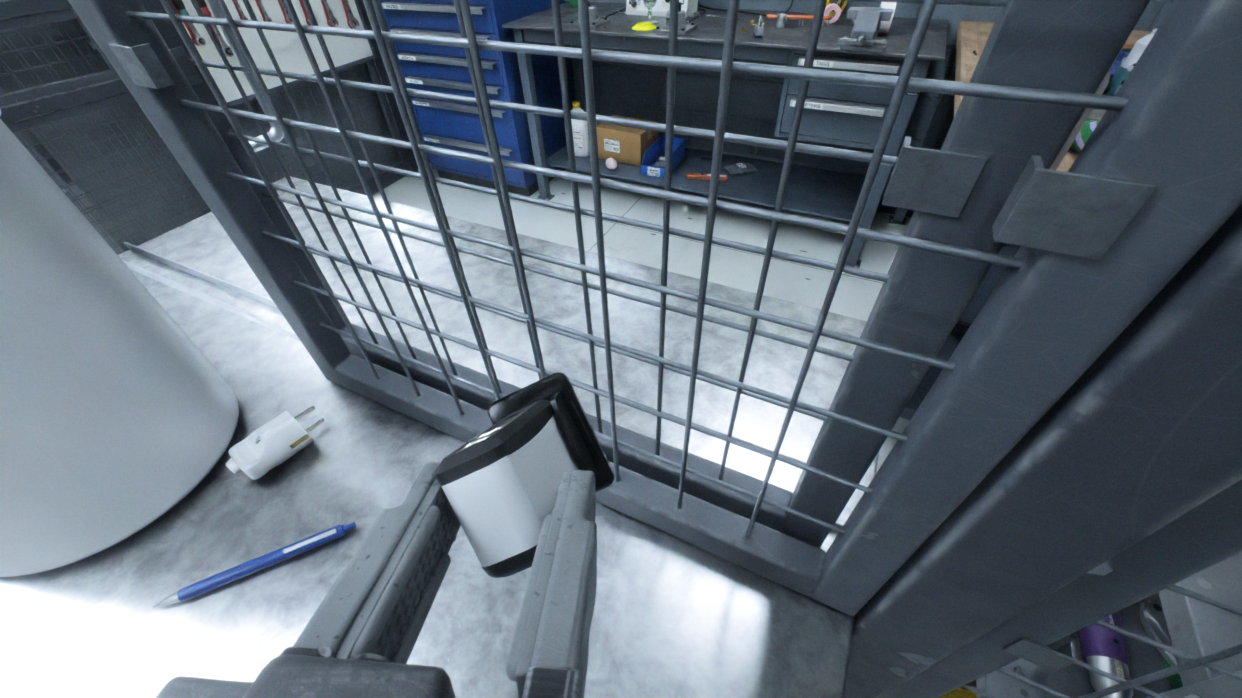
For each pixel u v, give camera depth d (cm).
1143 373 14.5
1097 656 69.4
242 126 241.1
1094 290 14.0
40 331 30.4
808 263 22.6
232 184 35.5
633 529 38.3
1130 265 13.3
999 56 14.2
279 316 59.4
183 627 34.2
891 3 181.7
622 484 37.6
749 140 20.2
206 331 57.8
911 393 23.3
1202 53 10.3
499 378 50.6
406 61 268.9
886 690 37.3
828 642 32.2
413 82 271.9
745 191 249.0
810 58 17.1
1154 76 11.2
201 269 67.6
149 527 39.8
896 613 29.5
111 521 37.1
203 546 38.5
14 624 34.7
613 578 35.7
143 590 36.2
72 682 32.0
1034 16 13.4
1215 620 42.8
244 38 216.7
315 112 270.3
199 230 75.7
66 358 31.8
